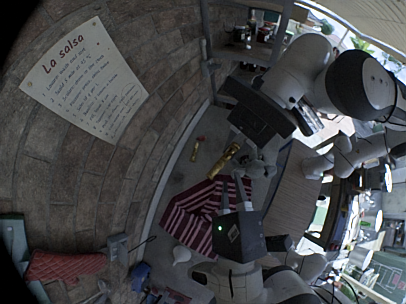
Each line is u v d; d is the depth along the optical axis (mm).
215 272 96
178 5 112
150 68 223
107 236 165
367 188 473
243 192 182
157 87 297
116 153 224
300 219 555
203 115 713
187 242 441
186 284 319
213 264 131
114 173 227
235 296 57
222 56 432
